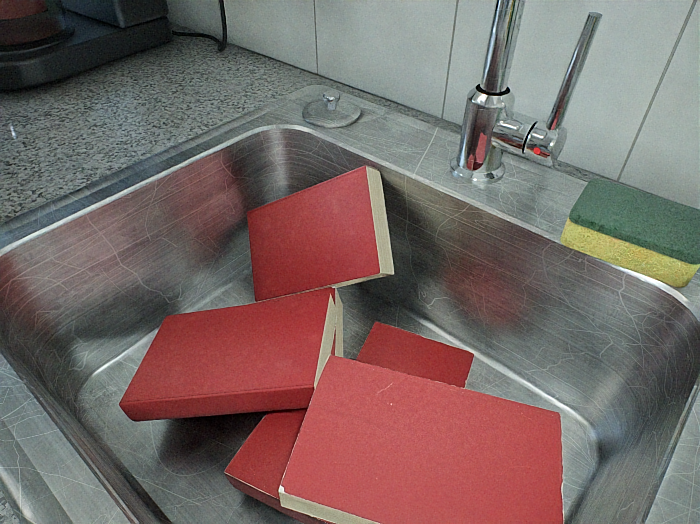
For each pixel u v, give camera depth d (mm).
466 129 450
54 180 483
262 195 600
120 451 456
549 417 355
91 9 706
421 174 483
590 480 431
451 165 484
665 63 400
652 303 381
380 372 377
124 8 677
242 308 485
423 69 554
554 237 413
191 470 443
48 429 286
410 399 362
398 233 533
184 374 432
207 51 737
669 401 344
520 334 485
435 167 492
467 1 481
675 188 443
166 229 516
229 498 425
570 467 443
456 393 367
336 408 356
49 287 446
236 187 565
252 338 446
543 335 466
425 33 529
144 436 467
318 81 654
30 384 312
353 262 490
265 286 564
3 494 261
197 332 474
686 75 394
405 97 591
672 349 372
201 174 521
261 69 685
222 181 546
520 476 325
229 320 476
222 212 564
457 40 509
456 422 350
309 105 581
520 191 460
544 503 313
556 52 451
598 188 407
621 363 422
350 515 309
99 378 515
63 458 273
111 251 478
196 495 427
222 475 439
